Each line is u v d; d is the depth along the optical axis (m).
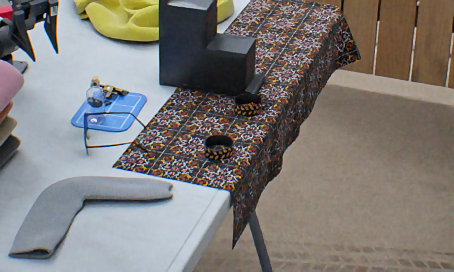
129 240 1.989
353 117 3.973
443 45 4.038
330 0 4.093
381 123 3.943
